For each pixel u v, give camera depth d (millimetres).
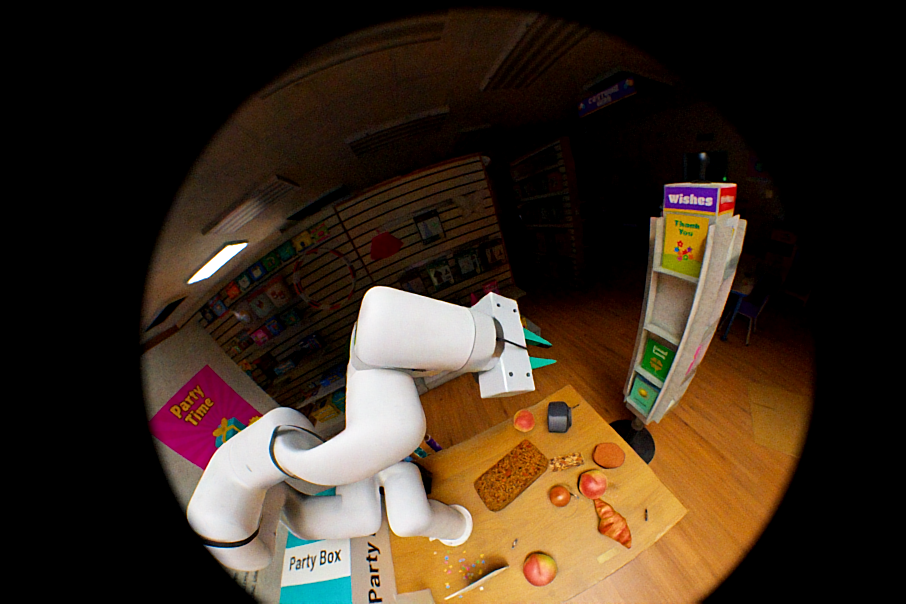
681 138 2215
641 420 926
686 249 431
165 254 1006
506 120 2411
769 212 1557
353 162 2149
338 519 270
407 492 375
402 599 290
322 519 255
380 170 2915
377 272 2000
